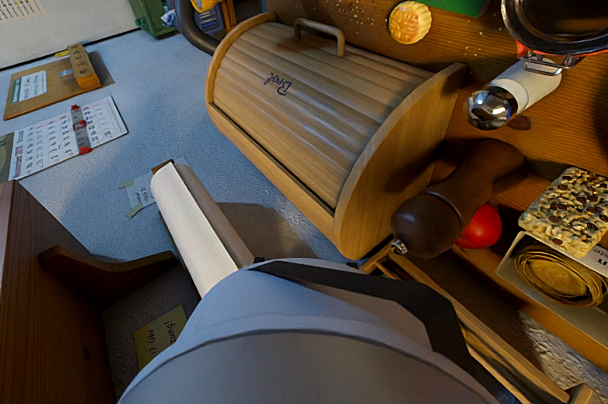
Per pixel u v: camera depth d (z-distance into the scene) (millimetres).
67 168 741
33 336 278
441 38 302
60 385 279
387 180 318
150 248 525
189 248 371
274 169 399
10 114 1002
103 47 1502
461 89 309
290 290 73
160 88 1031
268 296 72
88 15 1497
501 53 264
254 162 470
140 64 1240
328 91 341
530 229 227
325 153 325
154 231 553
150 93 1011
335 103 328
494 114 211
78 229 581
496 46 265
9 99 1105
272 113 395
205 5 386
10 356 241
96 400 321
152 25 1411
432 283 357
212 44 647
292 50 417
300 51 410
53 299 340
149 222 572
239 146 498
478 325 318
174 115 874
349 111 313
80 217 605
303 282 77
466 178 276
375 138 272
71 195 661
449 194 259
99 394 331
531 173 289
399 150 298
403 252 247
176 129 814
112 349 405
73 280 389
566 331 337
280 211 553
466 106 228
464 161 300
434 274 428
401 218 256
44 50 1465
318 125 335
